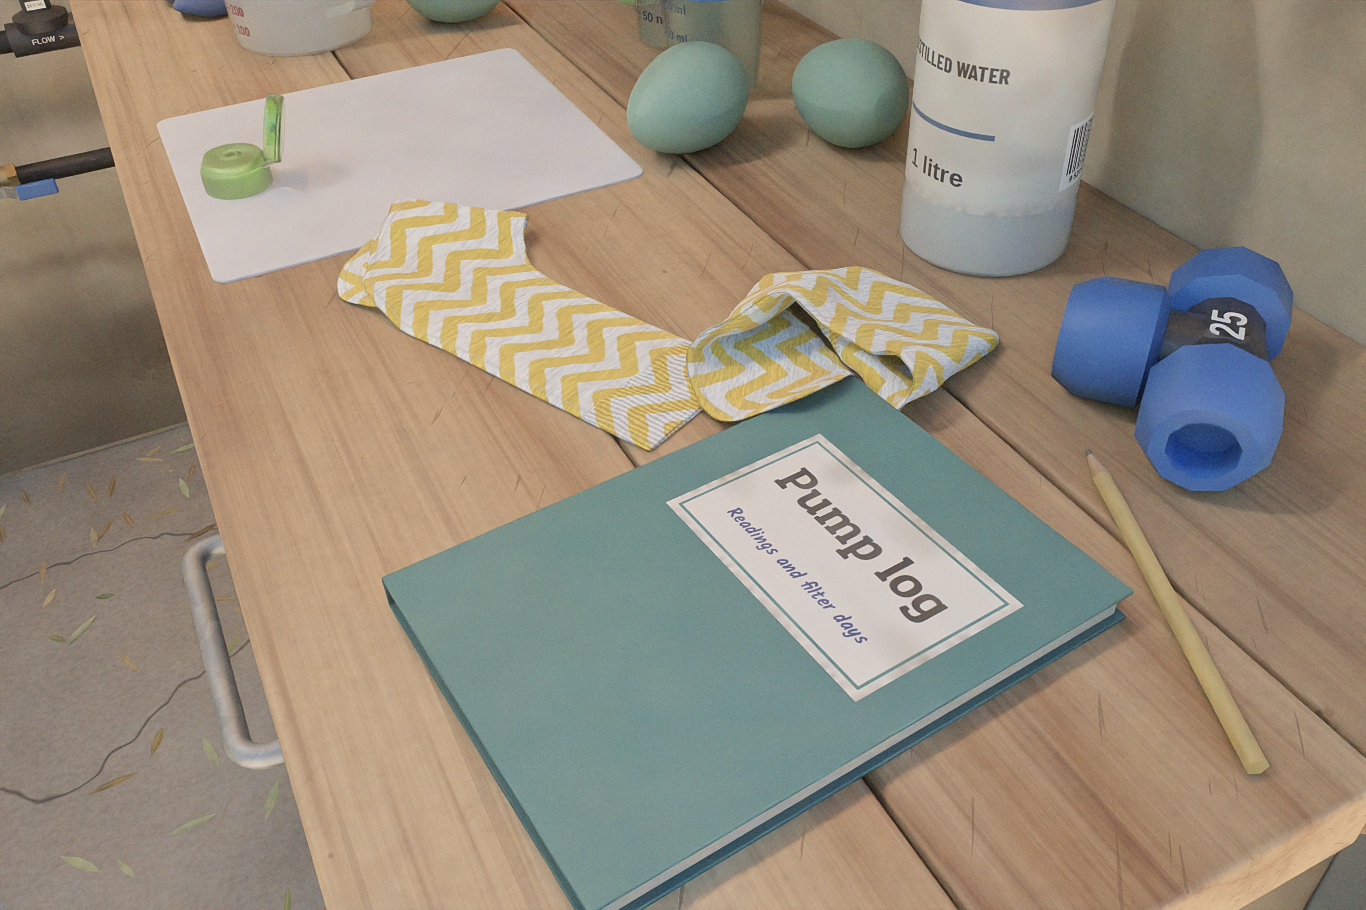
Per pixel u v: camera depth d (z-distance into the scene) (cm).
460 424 50.3
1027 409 49.8
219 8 88.8
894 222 62.3
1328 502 44.9
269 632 41.5
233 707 50.4
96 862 131.2
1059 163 54.2
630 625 39.4
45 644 156.3
